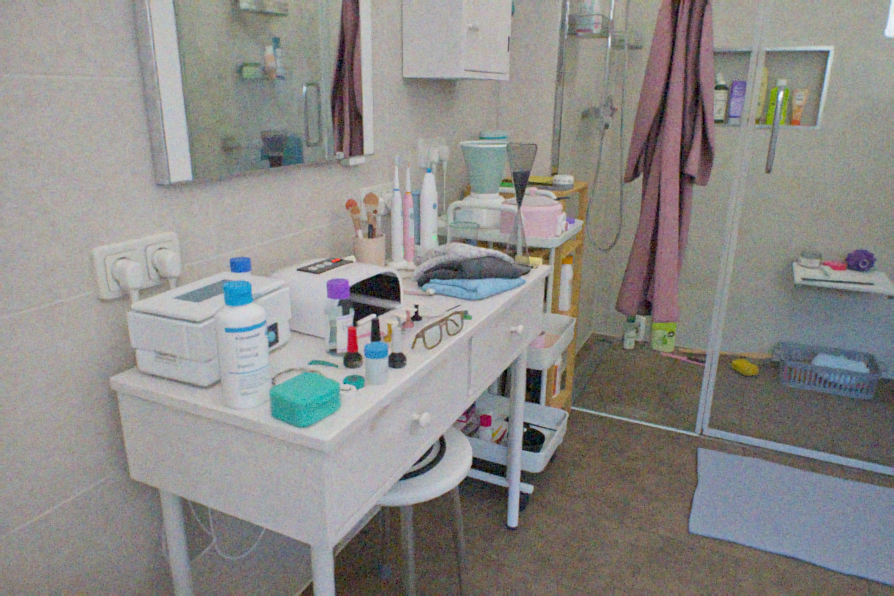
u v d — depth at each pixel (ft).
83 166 2.916
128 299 3.234
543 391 6.691
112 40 2.956
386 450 3.071
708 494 6.289
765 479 6.571
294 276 3.674
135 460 3.161
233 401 2.733
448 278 4.296
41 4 2.650
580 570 5.308
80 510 3.158
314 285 3.565
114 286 3.108
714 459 6.900
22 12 2.588
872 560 5.441
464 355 3.808
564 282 7.148
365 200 4.649
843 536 5.735
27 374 2.820
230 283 2.674
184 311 2.846
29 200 2.720
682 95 6.145
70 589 3.171
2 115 2.576
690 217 6.709
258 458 2.759
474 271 4.247
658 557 5.470
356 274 3.663
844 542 5.657
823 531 5.797
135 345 2.990
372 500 3.015
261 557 4.531
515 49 7.048
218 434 2.831
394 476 3.190
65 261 2.904
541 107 7.098
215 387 2.940
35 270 2.786
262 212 4.032
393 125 5.309
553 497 6.263
